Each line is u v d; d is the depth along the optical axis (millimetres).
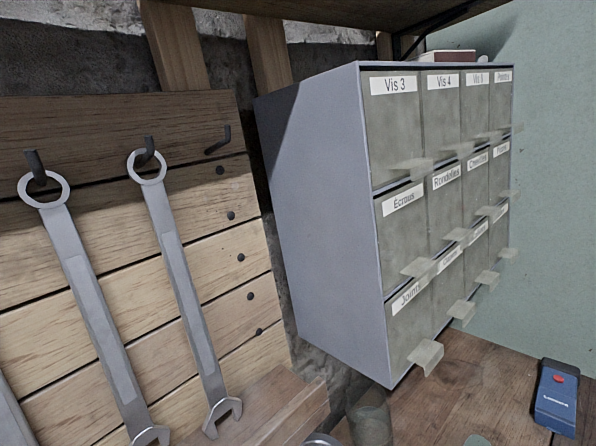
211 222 321
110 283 264
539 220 594
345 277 331
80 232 246
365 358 348
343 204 301
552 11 501
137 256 276
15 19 254
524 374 603
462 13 454
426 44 648
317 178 317
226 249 335
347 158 279
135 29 309
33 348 235
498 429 513
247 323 363
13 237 222
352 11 391
